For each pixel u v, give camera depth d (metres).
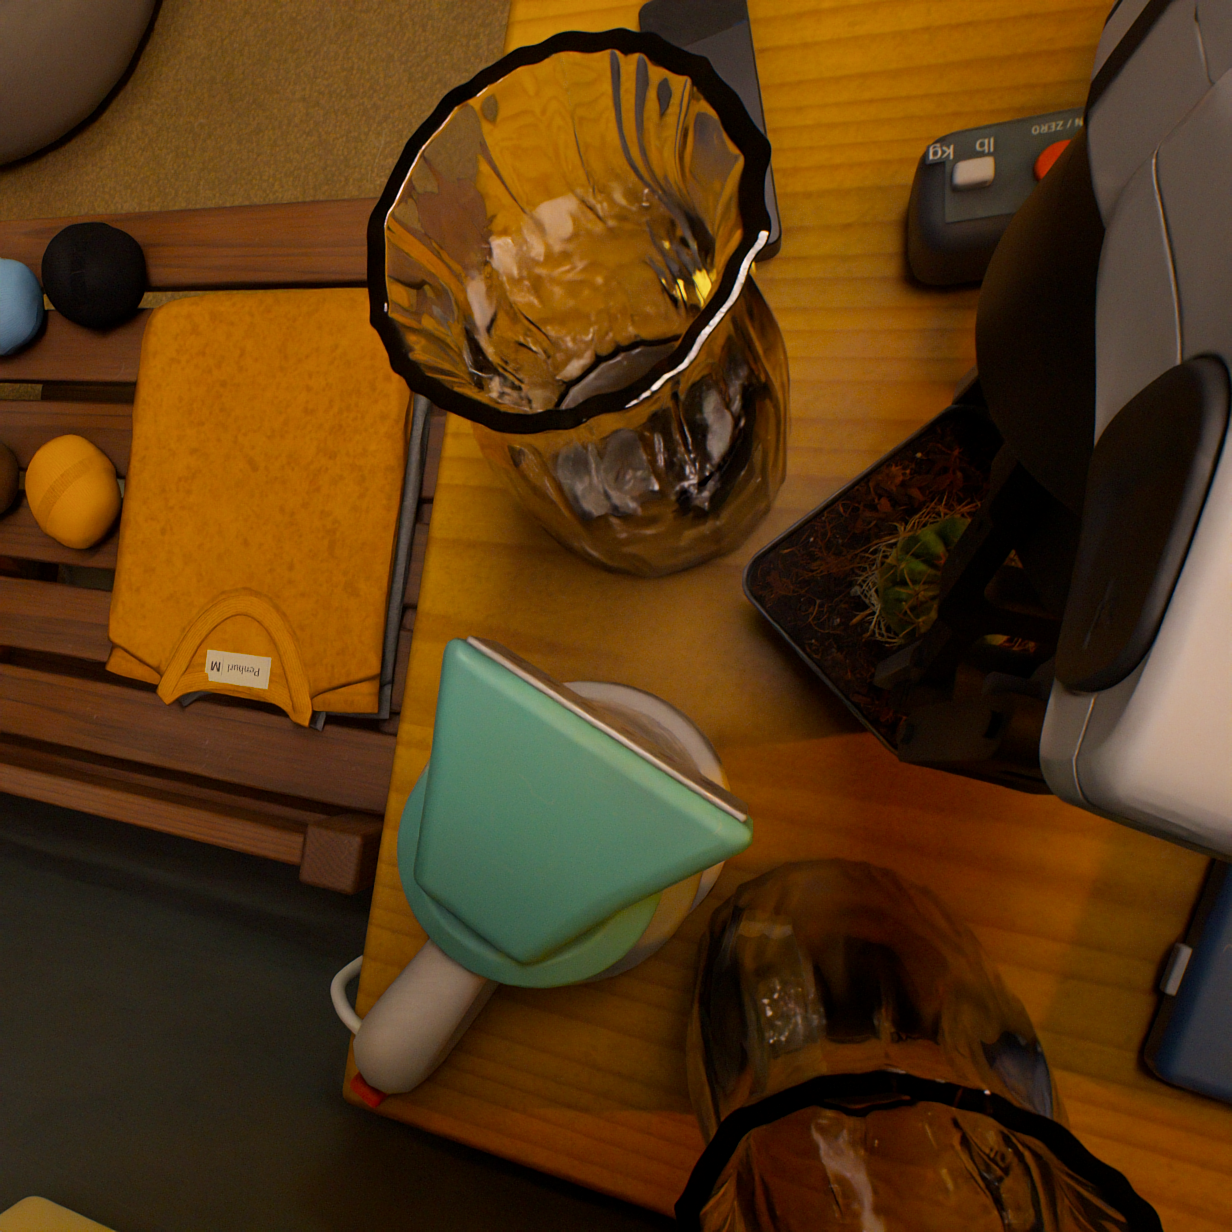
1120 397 0.115
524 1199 0.402
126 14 1.245
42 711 0.805
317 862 0.629
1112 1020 0.310
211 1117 0.433
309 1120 0.442
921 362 0.329
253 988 0.592
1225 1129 0.299
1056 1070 0.316
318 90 1.219
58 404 0.793
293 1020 0.552
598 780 0.208
